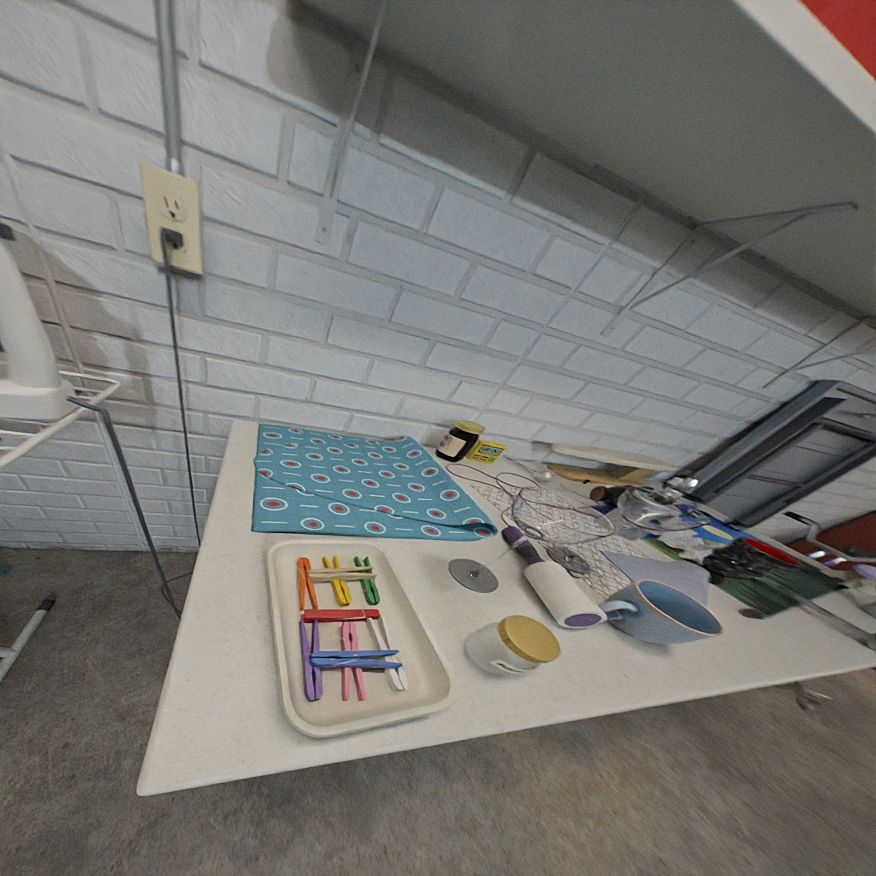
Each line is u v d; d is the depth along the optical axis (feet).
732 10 0.785
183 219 1.375
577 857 2.293
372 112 1.295
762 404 2.993
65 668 2.548
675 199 1.599
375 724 0.735
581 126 1.290
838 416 3.101
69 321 1.753
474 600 1.286
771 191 1.362
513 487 2.446
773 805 2.928
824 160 1.138
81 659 2.628
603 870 2.266
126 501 2.989
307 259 1.671
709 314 2.192
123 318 1.774
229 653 0.879
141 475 2.738
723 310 2.181
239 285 1.727
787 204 1.414
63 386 0.892
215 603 1.000
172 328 1.544
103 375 2.013
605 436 3.087
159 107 1.220
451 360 2.228
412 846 2.143
